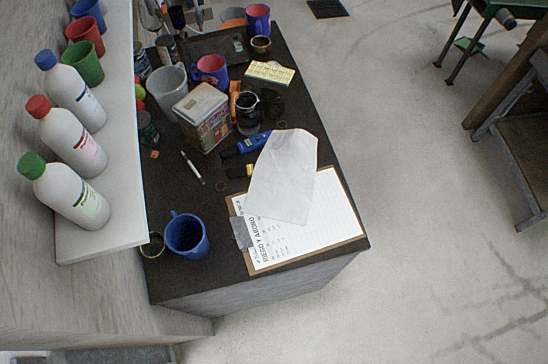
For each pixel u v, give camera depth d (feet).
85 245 1.385
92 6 1.735
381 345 5.057
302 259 2.666
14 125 1.205
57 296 1.315
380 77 6.838
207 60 3.051
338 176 2.892
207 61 3.063
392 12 7.695
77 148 1.267
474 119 5.999
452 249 5.556
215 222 2.770
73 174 1.122
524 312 5.152
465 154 6.202
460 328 5.106
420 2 7.929
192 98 2.583
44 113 1.058
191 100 2.576
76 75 1.273
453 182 5.988
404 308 5.241
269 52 3.416
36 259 1.222
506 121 5.737
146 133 2.796
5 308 0.956
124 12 1.928
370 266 5.475
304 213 2.771
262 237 2.713
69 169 1.108
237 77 3.291
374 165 6.090
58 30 1.732
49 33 1.605
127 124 1.593
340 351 5.040
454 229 5.677
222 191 2.861
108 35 1.847
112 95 1.664
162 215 2.794
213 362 4.996
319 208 2.791
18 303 1.035
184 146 3.015
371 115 6.475
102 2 1.835
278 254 2.667
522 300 5.224
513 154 5.404
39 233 1.287
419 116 6.491
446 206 5.824
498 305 5.211
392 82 6.795
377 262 5.496
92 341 1.918
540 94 5.460
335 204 2.802
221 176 2.908
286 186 2.848
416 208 5.809
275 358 5.017
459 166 6.106
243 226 2.722
